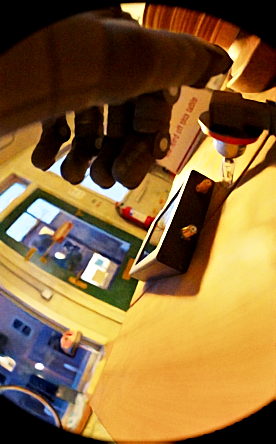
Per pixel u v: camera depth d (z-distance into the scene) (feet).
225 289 0.221
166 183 11.034
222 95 0.228
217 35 0.258
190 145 1.265
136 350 0.409
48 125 0.279
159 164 11.649
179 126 1.220
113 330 5.109
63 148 10.212
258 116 0.202
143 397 0.227
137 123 0.243
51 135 0.281
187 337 0.241
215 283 0.253
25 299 4.683
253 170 0.281
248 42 0.228
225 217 0.325
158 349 0.304
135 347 0.430
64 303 5.143
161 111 0.228
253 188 0.261
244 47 0.248
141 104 0.228
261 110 0.198
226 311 0.193
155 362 0.280
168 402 0.168
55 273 5.649
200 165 0.782
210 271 0.287
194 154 1.137
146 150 0.247
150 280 0.664
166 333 0.315
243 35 0.224
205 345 0.191
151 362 0.294
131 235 7.716
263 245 0.186
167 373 0.223
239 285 0.196
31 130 8.569
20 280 5.024
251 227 0.227
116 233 7.533
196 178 0.467
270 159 0.234
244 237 0.235
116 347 0.628
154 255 0.413
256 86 0.302
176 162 1.419
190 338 0.232
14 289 4.718
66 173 0.288
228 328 0.172
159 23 0.252
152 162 0.263
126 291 6.110
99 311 5.295
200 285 0.296
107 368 0.566
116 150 0.285
